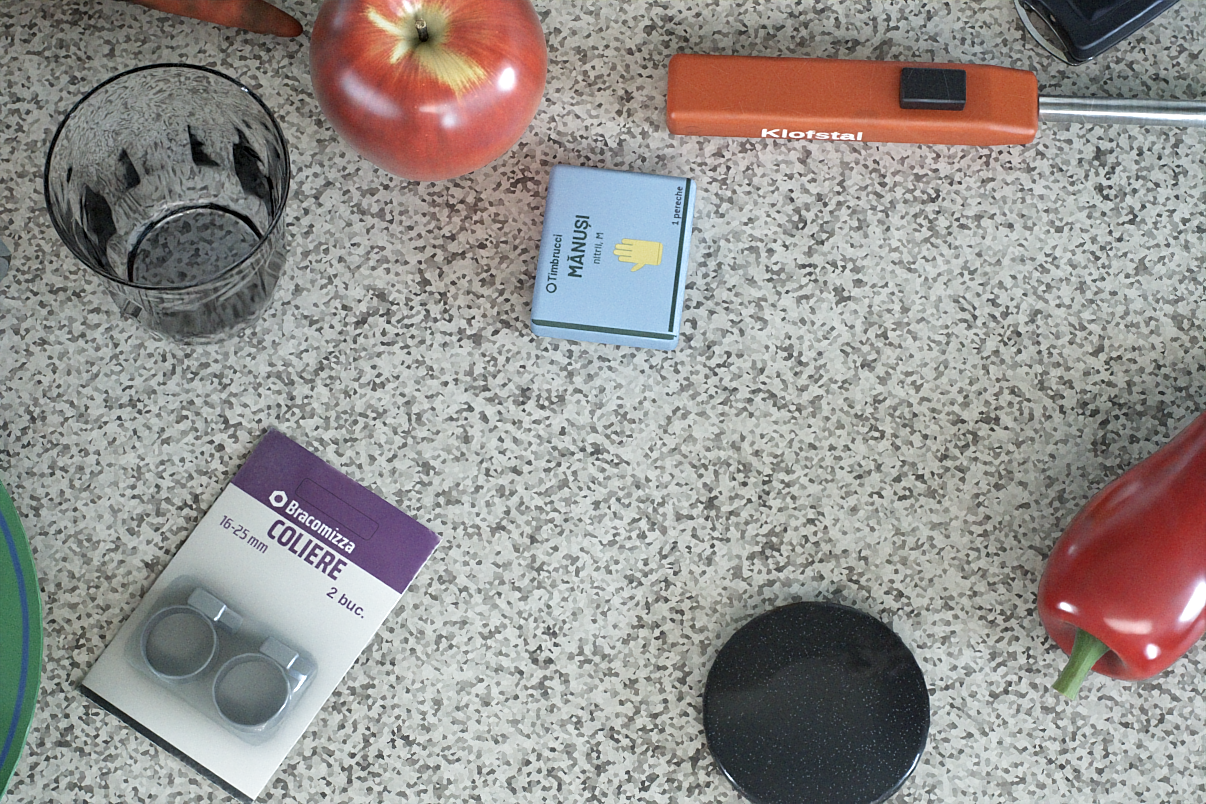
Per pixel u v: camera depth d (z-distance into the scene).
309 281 1.091
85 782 1.037
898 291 1.089
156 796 1.036
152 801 1.035
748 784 1.025
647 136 1.107
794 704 1.032
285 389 1.079
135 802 1.035
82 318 1.087
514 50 1.043
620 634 1.052
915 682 1.036
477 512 1.065
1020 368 1.080
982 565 1.059
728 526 1.063
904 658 1.038
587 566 1.059
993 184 1.101
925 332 1.084
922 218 1.097
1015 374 1.080
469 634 1.052
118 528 1.064
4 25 1.120
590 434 1.073
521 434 1.073
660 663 1.049
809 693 1.033
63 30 1.120
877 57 1.116
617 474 1.069
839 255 1.093
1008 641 1.051
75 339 1.084
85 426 1.075
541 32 1.061
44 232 1.096
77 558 1.060
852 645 1.039
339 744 1.041
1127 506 1.020
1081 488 1.067
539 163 1.104
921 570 1.059
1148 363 1.081
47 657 1.050
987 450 1.071
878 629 1.041
